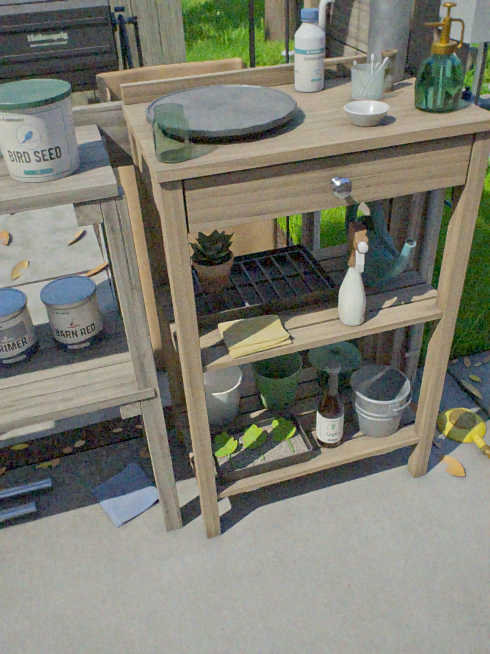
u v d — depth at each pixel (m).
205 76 1.133
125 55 3.240
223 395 1.398
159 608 1.256
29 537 1.408
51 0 2.690
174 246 0.939
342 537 1.373
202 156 0.893
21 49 2.736
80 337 1.225
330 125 0.981
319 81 1.125
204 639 1.201
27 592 1.297
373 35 1.125
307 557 1.336
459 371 1.812
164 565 1.335
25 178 0.912
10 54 2.734
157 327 1.769
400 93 1.108
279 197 0.949
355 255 1.104
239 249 1.700
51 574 1.329
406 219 1.413
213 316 1.174
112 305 2.170
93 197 0.905
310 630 1.207
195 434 1.183
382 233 1.232
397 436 1.425
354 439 1.423
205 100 1.038
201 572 1.318
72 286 1.226
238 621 1.227
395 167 0.982
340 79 1.201
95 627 1.230
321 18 1.681
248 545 1.367
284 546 1.361
